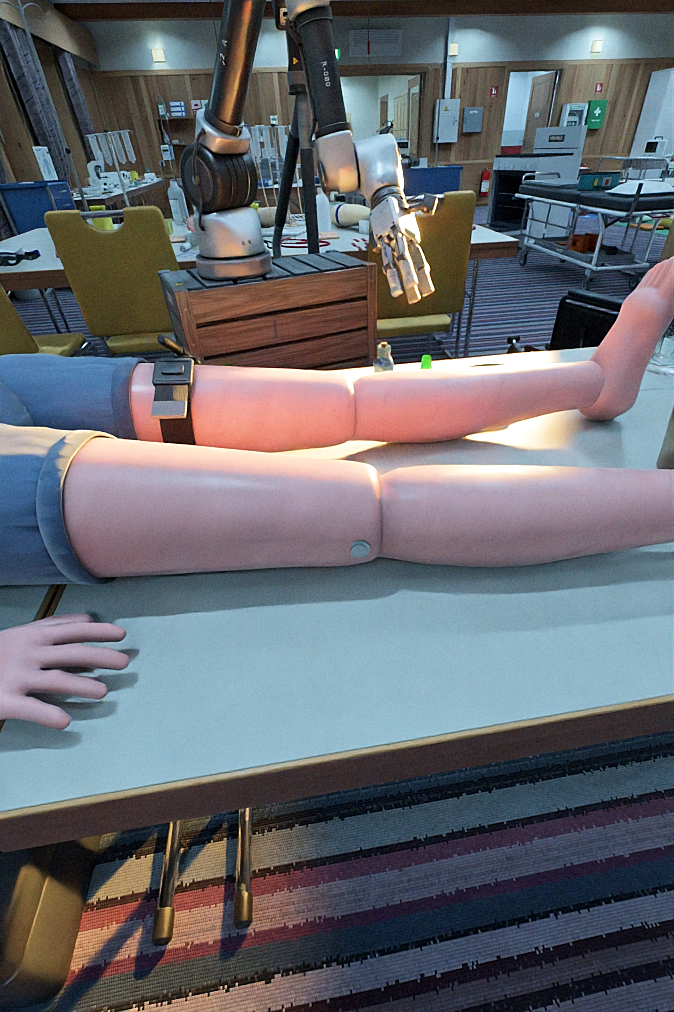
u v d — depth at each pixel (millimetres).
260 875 886
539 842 913
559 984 759
